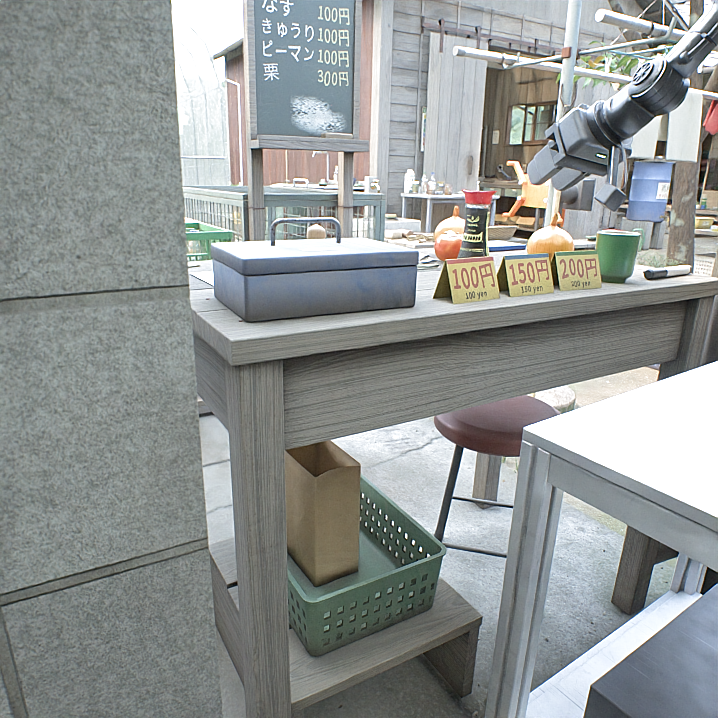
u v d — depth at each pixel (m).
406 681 1.030
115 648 0.432
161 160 0.351
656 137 2.587
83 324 0.356
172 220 0.365
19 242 0.326
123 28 0.321
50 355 0.351
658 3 6.836
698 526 0.500
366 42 5.619
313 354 0.644
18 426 0.353
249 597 0.675
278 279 0.622
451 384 0.764
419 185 6.089
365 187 5.652
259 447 0.620
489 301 0.758
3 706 0.400
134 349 0.376
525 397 1.246
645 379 2.634
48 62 0.308
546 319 0.779
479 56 2.014
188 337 0.392
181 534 0.433
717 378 0.824
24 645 0.395
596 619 1.184
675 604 1.016
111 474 0.392
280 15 1.829
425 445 1.947
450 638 0.919
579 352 0.881
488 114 9.464
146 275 0.367
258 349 0.577
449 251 1.048
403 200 5.881
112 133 0.334
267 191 2.649
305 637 0.867
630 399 0.738
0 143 0.307
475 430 1.090
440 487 1.686
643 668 0.757
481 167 9.789
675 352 1.021
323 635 0.842
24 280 0.333
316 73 1.943
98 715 0.441
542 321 0.818
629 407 0.712
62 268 0.341
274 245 0.704
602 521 1.529
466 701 0.991
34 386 0.352
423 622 0.931
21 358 0.344
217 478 1.708
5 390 0.344
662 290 0.898
